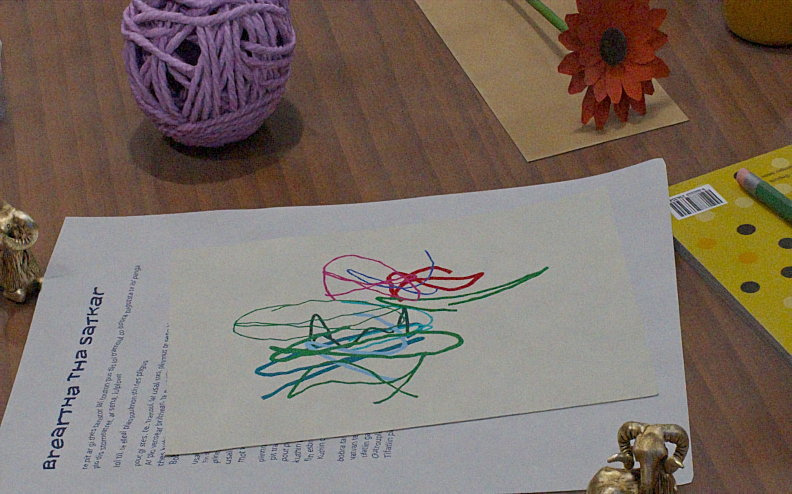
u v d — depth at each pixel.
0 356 1.005
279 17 1.123
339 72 1.202
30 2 1.312
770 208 1.036
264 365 0.979
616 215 1.049
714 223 1.032
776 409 0.922
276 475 0.914
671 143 1.110
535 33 1.218
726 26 1.208
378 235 1.060
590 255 1.028
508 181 1.093
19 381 0.986
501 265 1.029
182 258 1.055
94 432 0.950
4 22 1.293
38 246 1.082
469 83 1.179
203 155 1.141
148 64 1.113
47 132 1.177
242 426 0.943
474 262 1.033
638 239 1.032
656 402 0.933
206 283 1.037
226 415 0.951
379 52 1.218
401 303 1.010
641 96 1.124
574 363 0.960
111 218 1.094
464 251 1.041
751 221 1.030
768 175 1.063
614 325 0.981
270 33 1.116
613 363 0.957
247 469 0.919
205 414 0.952
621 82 1.124
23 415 0.965
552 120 1.137
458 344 0.980
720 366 0.951
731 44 1.191
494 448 0.917
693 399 0.933
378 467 0.913
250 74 1.113
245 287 1.032
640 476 0.862
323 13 1.263
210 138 1.126
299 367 0.976
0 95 1.186
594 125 1.129
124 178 1.129
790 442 0.903
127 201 1.110
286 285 1.030
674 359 0.957
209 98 1.108
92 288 1.041
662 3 1.237
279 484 0.909
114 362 0.993
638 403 0.933
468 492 0.895
